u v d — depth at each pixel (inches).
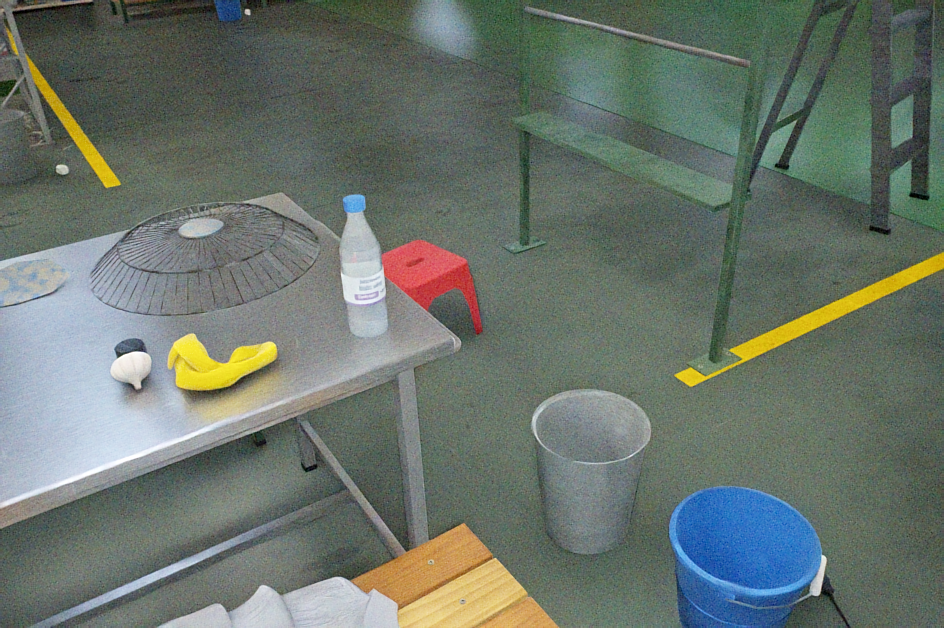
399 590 48.54
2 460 41.75
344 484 72.43
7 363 49.50
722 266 91.03
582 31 253.50
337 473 73.57
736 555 68.23
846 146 159.21
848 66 208.84
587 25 98.04
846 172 147.79
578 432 76.11
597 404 74.52
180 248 62.50
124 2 285.00
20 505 39.52
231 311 54.00
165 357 49.50
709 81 201.24
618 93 194.99
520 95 113.97
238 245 62.61
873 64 117.16
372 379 48.17
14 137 153.41
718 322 94.33
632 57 223.91
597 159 100.17
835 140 162.31
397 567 50.06
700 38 240.40
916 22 121.34
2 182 156.49
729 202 87.18
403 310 53.38
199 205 64.58
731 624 60.15
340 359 48.69
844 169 149.05
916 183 136.15
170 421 44.07
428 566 50.04
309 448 82.29
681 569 61.68
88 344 51.06
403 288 95.78
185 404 45.34
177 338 51.32
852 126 169.16
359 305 49.24
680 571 62.12
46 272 58.14
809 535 61.76
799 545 63.09
